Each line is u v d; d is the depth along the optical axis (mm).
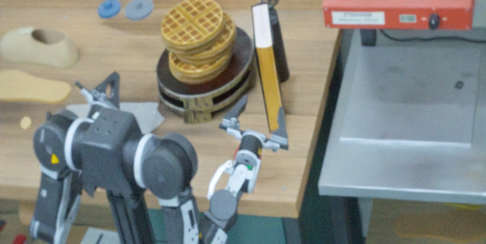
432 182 2733
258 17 2804
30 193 2915
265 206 2717
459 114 2863
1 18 3461
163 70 2988
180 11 2967
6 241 3822
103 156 2428
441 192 2708
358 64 3073
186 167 2401
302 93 2955
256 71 3053
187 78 2920
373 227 3209
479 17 3094
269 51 2730
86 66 3210
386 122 2892
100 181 2485
